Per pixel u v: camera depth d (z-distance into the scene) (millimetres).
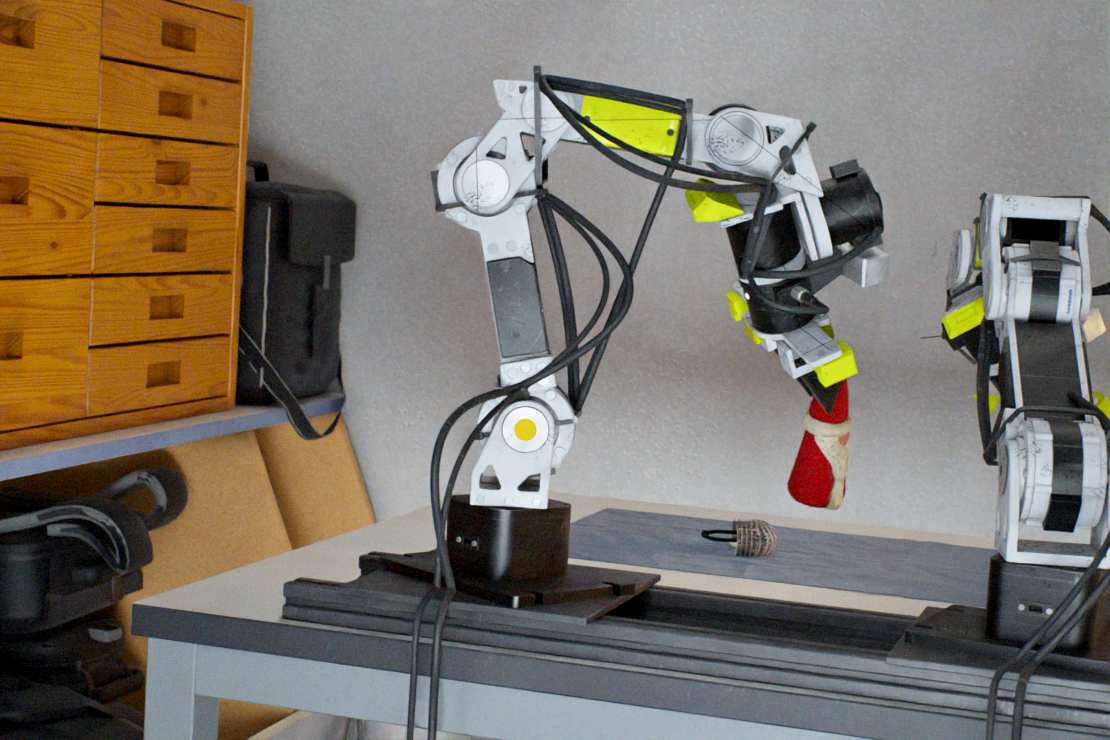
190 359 2567
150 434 2383
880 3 2777
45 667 2532
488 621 1473
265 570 1726
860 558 1965
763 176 1493
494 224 1509
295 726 2697
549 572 1536
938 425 2788
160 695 1566
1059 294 1525
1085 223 1570
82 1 2239
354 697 1510
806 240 1515
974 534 2782
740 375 2867
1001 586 1399
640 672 1424
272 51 3054
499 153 1510
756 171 1493
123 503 2771
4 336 2175
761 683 1409
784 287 1525
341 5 3016
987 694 1360
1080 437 1397
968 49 2745
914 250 2783
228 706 2741
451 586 1441
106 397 2364
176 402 2539
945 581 1864
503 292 1510
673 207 2882
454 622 1487
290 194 2735
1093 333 1798
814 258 1522
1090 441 1394
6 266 2132
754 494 2872
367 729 3075
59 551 2479
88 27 2256
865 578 1851
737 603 1557
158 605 1555
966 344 1790
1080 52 2701
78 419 2320
